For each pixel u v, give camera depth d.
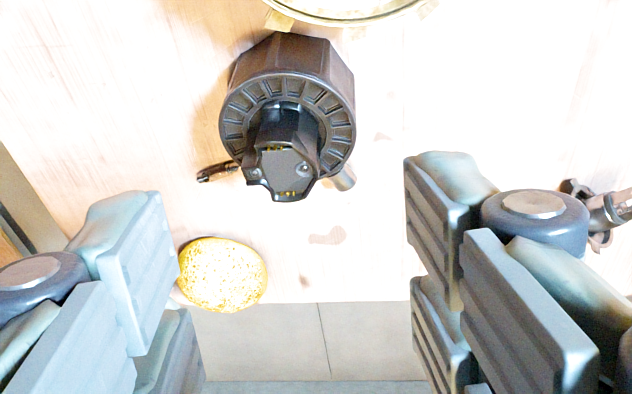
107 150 0.350
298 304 1.918
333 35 0.283
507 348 0.063
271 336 2.086
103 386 0.068
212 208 0.384
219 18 0.280
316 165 0.249
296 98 0.259
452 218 0.081
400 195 0.365
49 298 0.071
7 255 1.635
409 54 0.289
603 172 0.341
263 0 0.199
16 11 0.283
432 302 0.107
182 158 0.351
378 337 2.050
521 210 0.075
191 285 0.396
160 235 0.103
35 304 0.070
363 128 0.326
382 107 0.314
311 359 2.199
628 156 0.331
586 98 0.303
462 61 0.290
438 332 0.099
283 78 0.251
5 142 0.349
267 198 0.374
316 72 0.258
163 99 0.318
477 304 0.072
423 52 0.288
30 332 0.063
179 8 0.277
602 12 0.267
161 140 0.341
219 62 0.299
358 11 0.198
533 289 0.060
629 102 0.303
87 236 0.087
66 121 0.334
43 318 0.065
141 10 0.279
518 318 0.059
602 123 0.314
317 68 0.261
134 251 0.086
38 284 0.073
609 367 0.057
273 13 0.211
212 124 0.330
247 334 2.085
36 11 0.283
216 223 0.395
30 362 0.058
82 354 0.064
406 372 2.235
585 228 0.073
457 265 0.085
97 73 0.308
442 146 0.333
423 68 0.295
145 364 0.099
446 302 0.088
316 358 2.191
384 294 0.448
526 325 0.057
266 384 2.344
